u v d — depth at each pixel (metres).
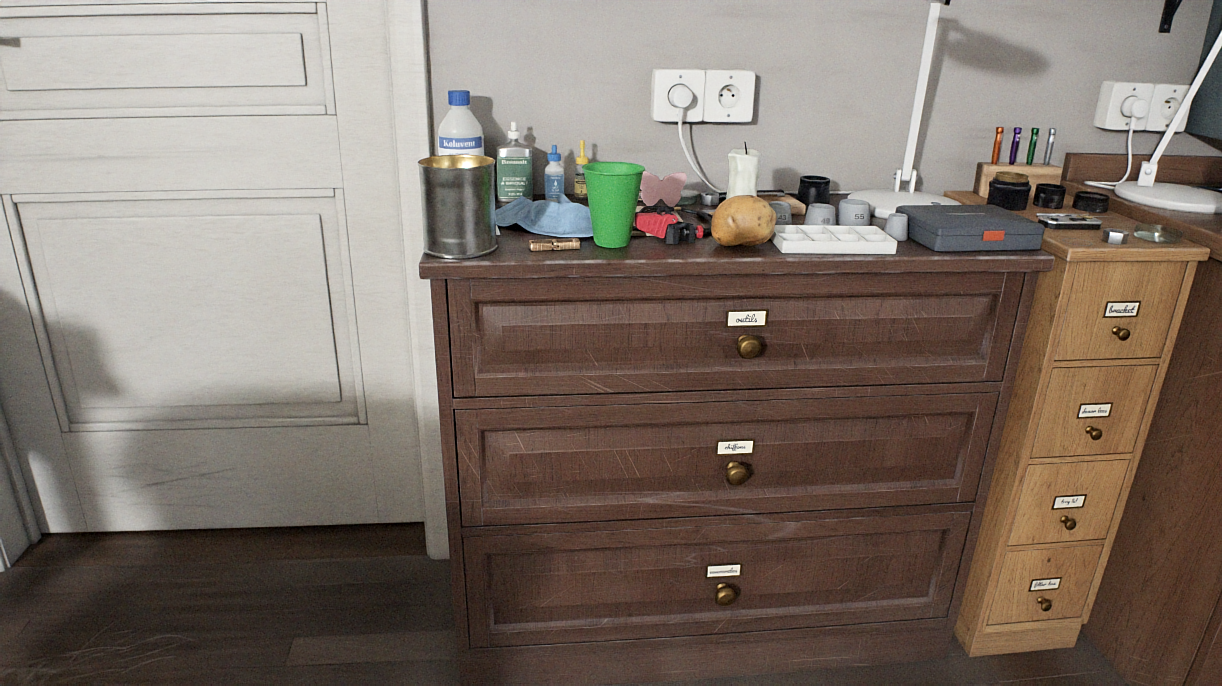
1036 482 1.294
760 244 1.147
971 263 1.119
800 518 1.272
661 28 1.339
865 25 1.369
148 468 1.665
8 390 1.569
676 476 1.222
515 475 1.192
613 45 1.342
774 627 1.355
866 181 1.475
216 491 1.701
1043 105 1.454
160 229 1.489
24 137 1.395
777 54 1.374
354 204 1.504
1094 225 1.234
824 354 1.175
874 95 1.417
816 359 1.178
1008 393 1.224
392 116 1.349
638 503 1.231
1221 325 1.172
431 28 1.302
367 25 1.389
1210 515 1.196
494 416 1.151
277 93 1.427
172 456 1.660
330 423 1.670
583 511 1.227
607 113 1.383
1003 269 1.128
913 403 1.214
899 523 1.298
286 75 1.411
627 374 1.147
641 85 1.371
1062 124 1.471
